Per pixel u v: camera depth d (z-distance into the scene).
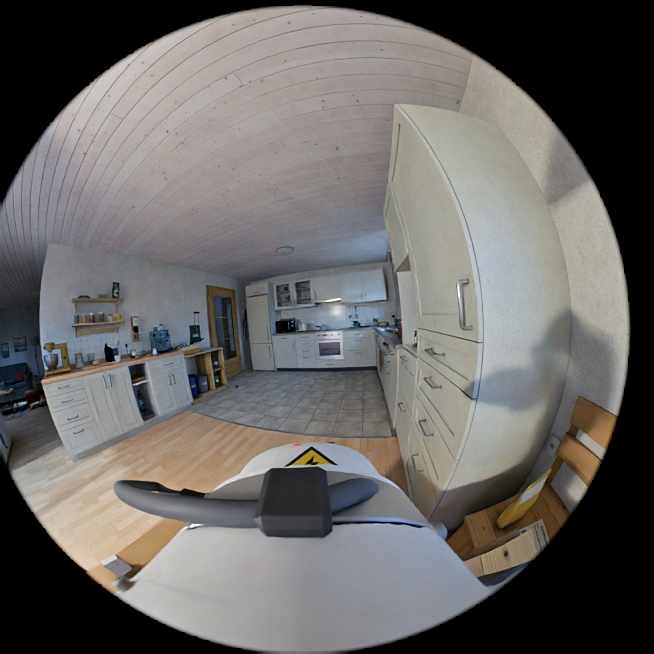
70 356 0.949
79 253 0.987
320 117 0.596
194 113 0.396
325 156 0.967
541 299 0.232
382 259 3.701
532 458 0.208
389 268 3.900
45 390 0.422
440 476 0.412
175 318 2.698
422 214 0.567
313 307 4.519
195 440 1.532
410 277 1.282
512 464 0.256
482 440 0.323
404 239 0.893
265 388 3.197
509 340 0.295
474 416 0.338
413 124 0.291
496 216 0.267
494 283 0.303
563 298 0.175
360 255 3.443
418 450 0.725
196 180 1.002
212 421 1.981
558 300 0.191
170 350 2.185
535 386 0.249
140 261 1.977
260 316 4.277
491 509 0.185
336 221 2.060
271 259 3.363
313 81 0.322
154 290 2.279
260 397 2.785
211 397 2.783
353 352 3.731
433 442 0.574
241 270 3.815
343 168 1.101
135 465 0.908
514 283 0.276
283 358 4.216
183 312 2.873
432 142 0.288
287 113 0.556
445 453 0.432
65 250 0.767
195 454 1.302
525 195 0.186
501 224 0.265
